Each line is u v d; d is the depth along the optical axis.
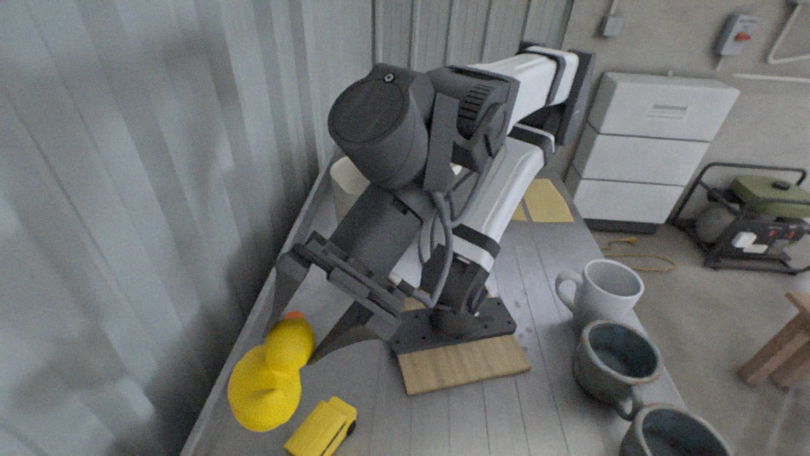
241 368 0.323
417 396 0.504
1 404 0.287
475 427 0.477
